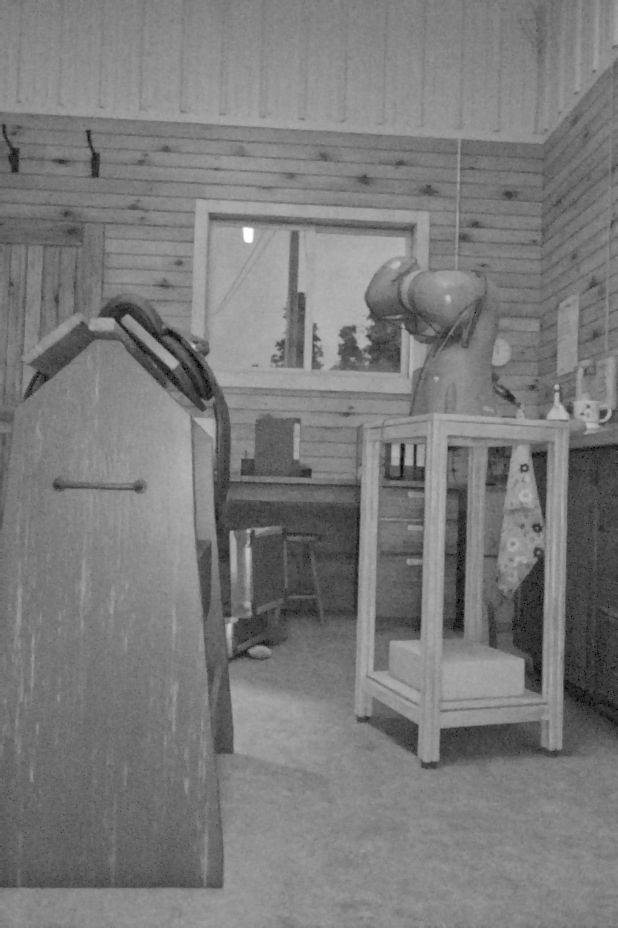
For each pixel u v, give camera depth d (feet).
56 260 14.568
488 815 5.899
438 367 7.703
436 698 6.849
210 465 7.127
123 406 4.755
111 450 4.743
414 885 4.823
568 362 14.170
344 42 15.597
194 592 4.749
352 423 15.454
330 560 15.347
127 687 4.708
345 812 5.871
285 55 15.579
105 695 4.698
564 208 14.656
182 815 4.705
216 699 5.970
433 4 15.797
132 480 4.746
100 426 4.743
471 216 15.724
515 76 15.858
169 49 15.440
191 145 15.419
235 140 15.481
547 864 5.150
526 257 15.770
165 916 4.392
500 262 15.733
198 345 6.358
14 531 4.694
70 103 15.289
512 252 15.755
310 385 15.364
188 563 4.752
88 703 4.691
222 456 5.452
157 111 15.370
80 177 15.267
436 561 6.901
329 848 5.279
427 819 5.793
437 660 6.859
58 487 4.582
